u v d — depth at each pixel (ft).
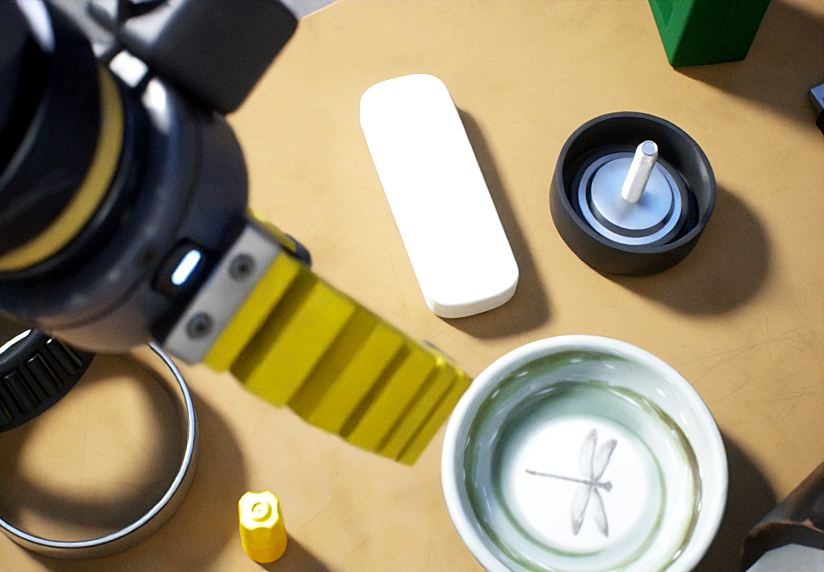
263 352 0.781
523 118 1.761
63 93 0.640
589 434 1.549
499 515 1.497
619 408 1.559
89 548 1.439
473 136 1.746
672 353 1.629
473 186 1.666
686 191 1.692
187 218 0.723
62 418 1.555
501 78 1.787
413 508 1.532
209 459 1.544
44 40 0.641
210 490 1.528
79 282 0.711
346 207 1.692
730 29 1.741
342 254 1.664
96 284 0.706
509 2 1.842
